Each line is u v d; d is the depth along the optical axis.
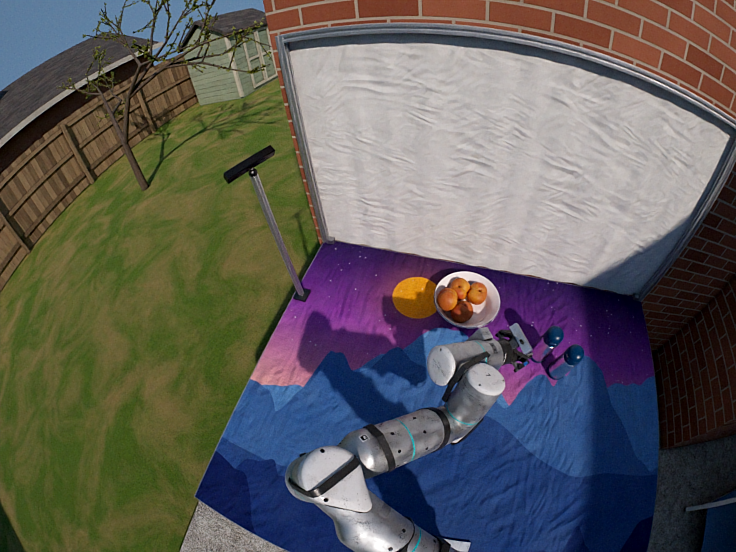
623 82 0.535
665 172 0.639
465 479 0.714
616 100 0.584
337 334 1.120
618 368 0.854
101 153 5.059
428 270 1.297
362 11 0.712
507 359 0.714
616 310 1.029
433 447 0.525
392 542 0.304
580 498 0.573
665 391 1.178
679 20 0.327
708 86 0.400
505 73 0.681
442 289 1.111
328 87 0.892
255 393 0.965
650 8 0.365
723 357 0.730
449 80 0.760
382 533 0.312
